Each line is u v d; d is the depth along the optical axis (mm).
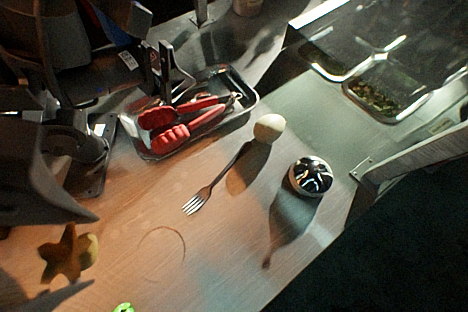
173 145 391
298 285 1086
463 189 1314
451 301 1073
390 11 615
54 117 287
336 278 1101
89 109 470
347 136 440
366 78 570
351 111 469
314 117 461
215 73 514
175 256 341
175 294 319
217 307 312
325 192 357
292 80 509
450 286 1099
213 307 312
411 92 520
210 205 377
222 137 439
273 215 369
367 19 652
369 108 467
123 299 317
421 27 589
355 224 1217
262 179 398
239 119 458
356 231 1201
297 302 1055
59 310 313
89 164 400
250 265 335
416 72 513
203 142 433
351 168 409
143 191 388
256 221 365
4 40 196
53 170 406
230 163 406
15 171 85
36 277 331
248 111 450
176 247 347
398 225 1218
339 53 590
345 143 433
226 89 495
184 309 311
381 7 624
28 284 327
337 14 593
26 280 330
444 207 1265
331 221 365
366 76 558
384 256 1148
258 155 420
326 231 358
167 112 440
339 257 1143
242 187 392
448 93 489
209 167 409
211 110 426
